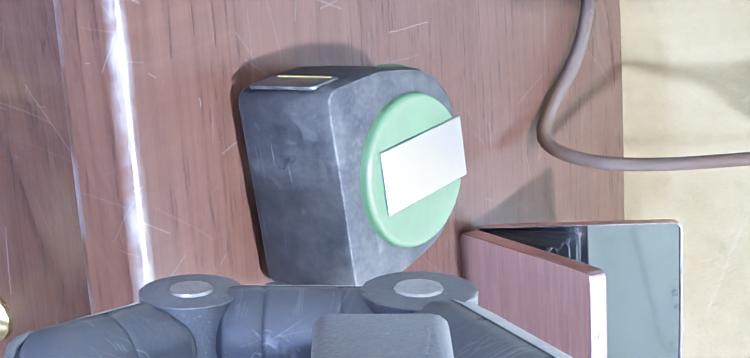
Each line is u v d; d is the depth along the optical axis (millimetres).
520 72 542
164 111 384
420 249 432
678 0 608
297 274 418
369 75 398
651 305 531
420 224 424
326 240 406
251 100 398
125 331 211
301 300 215
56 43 406
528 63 546
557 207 585
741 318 642
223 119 405
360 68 405
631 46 629
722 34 601
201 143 399
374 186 401
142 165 381
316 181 398
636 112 639
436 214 430
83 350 206
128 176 380
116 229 388
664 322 533
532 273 487
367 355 144
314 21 432
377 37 460
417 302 211
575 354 477
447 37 495
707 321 653
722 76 608
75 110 382
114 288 396
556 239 512
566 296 473
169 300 217
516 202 555
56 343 206
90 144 383
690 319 658
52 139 419
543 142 546
